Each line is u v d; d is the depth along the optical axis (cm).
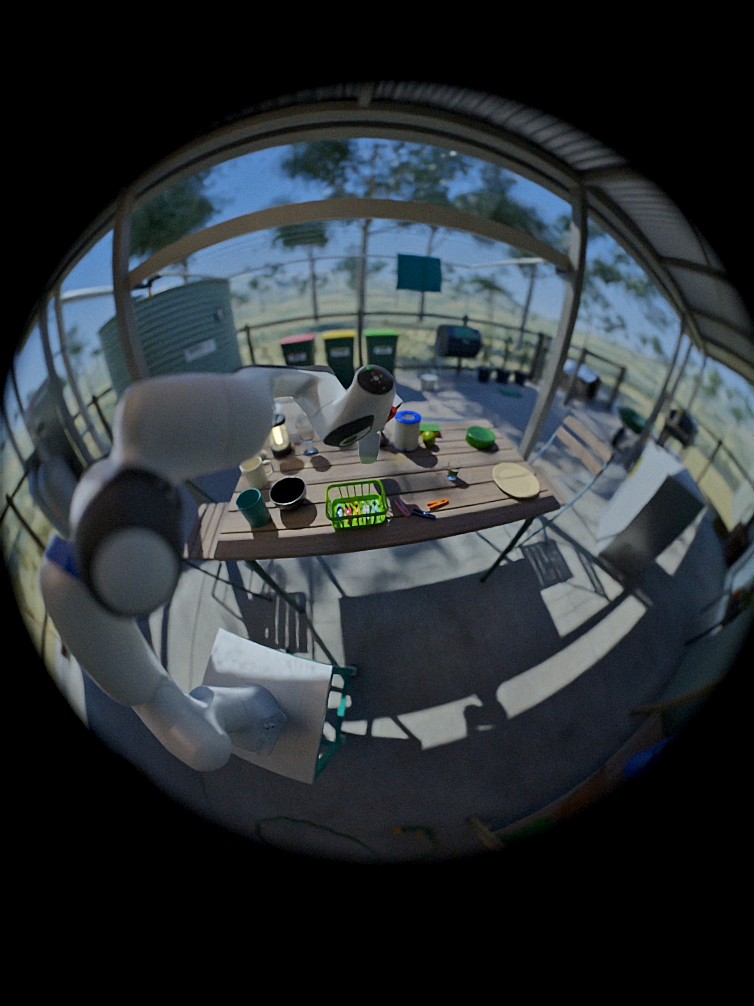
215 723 13.1
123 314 38.4
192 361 160.7
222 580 86.0
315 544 59.6
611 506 133.1
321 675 43.1
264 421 22.7
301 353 283.6
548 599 107.5
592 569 117.6
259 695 33.0
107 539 6.4
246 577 116.5
